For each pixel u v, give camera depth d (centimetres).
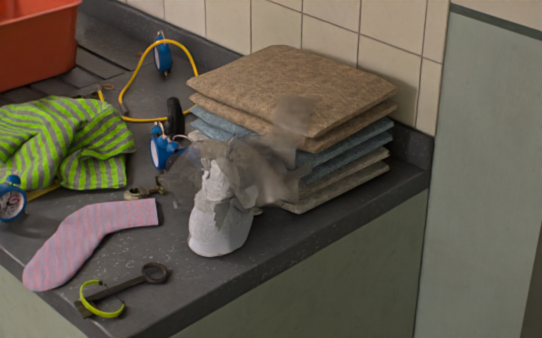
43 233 138.4
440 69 146.1
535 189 142.0
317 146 135.7
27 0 196.1
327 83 145.9
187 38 189.4
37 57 179.9
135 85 182.3
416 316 172.4
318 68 150.6
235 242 134.6
